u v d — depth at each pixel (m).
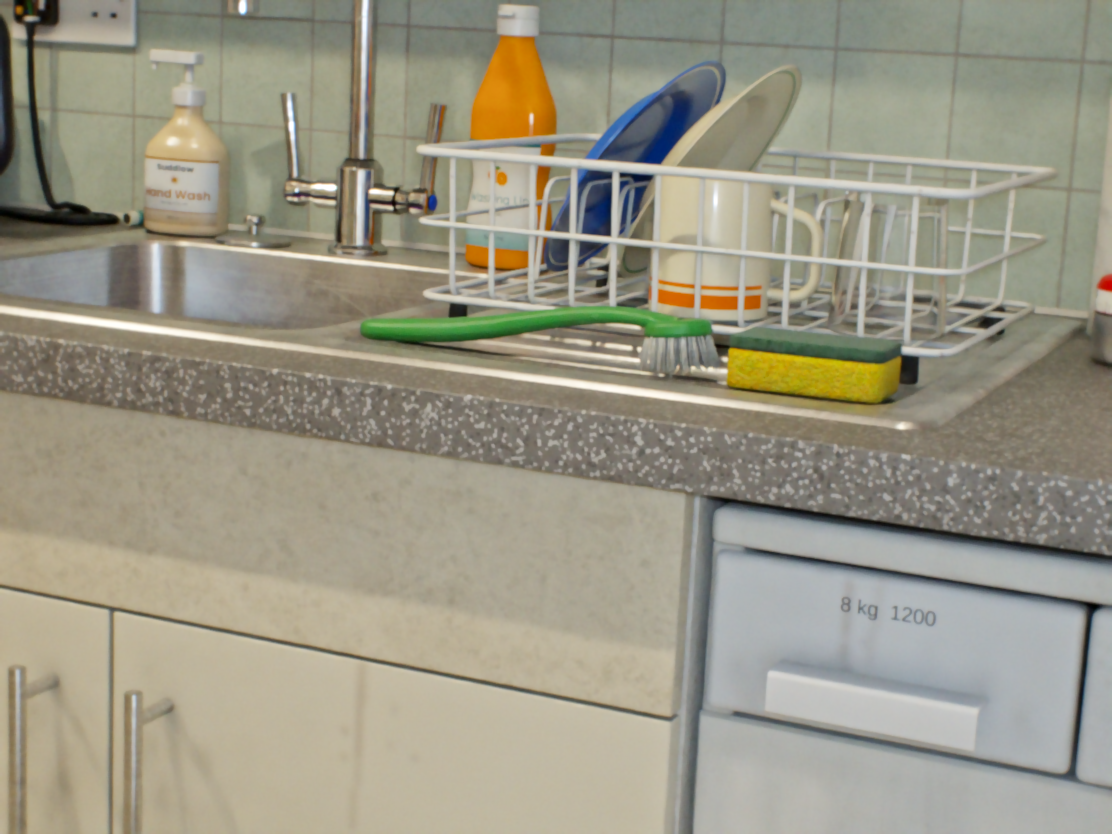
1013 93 1.576
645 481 1.092
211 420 1.206
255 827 1.291
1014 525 1.011
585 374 1.200
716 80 1.496
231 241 1.749
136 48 1.912
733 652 1.154
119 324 1.303
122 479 1.290
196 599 1.281
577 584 1.165
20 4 1.944
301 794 1.272
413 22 1.785
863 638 1.119
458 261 1.724
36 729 1.355
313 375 1.170
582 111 1.731
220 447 1.254
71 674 1.334
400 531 1.209
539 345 1.321
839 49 1.628
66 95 1.955
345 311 1.702
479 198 1.677
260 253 1.732
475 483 1.182
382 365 1.210
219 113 1.885
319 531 1.234
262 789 1.284
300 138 1.853
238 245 1.747
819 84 1.640
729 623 1.152
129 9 1.898
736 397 1.141
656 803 1.167
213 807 1.303
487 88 1.661
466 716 1.211
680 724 1.174
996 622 1.086
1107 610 1.064
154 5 1.896
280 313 1.729
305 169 1.856
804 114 1.649
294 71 1.844
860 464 1.040
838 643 1.126
